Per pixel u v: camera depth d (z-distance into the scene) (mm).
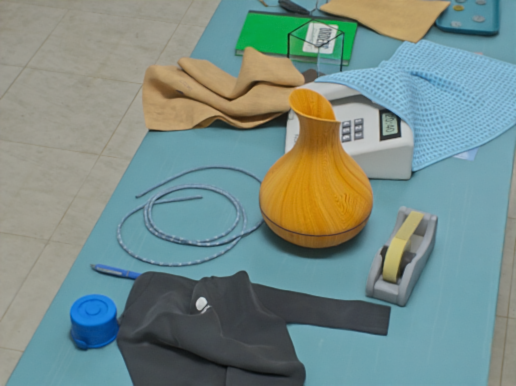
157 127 1961
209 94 1980
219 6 2308
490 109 2020
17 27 4065
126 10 4170
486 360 1549
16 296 2979
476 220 1783
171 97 2037
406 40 2202
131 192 1828
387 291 1624
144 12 4160
